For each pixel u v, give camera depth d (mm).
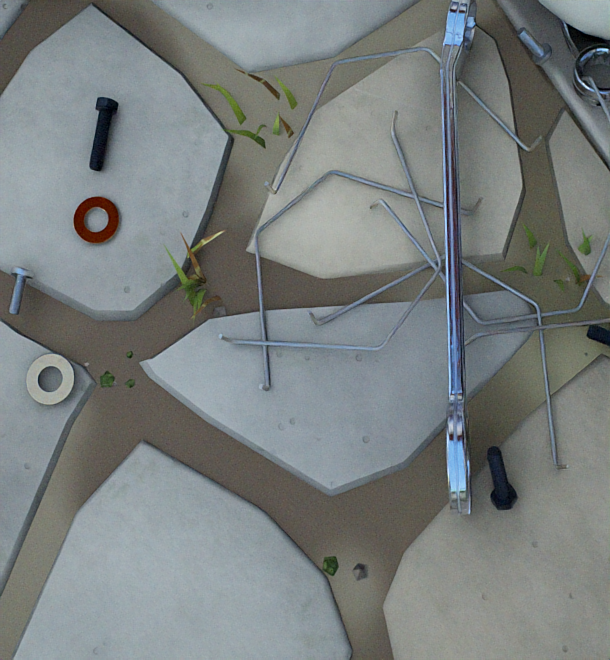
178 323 563
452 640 523
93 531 533
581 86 575
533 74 598
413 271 562
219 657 518
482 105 583
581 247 568
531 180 583
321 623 524
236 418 547
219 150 581
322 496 542
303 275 570
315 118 588
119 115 585
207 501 537
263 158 585
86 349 560
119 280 563
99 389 555
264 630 522
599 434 546
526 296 558
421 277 570
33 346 557
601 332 549
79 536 533
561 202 576
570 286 569
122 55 594
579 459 543
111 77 590
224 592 526
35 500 539
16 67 598
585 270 567
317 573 531
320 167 580
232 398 549
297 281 569
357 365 554
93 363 558
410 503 542
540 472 542
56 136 582
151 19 605
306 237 571
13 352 556
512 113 589
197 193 575
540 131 590
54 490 543
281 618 523
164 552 530
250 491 543
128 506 536
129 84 589
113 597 525
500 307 563
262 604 525
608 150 582
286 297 567
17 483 540
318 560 535
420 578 530
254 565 530
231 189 581
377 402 549
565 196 576
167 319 564
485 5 608
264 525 535
